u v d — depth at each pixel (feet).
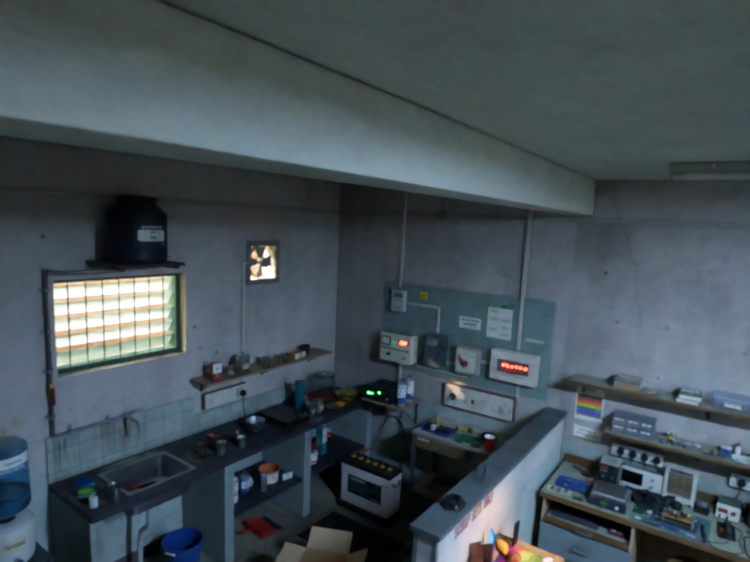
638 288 11.657
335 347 17.225
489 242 13.687
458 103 5.195
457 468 14.870
